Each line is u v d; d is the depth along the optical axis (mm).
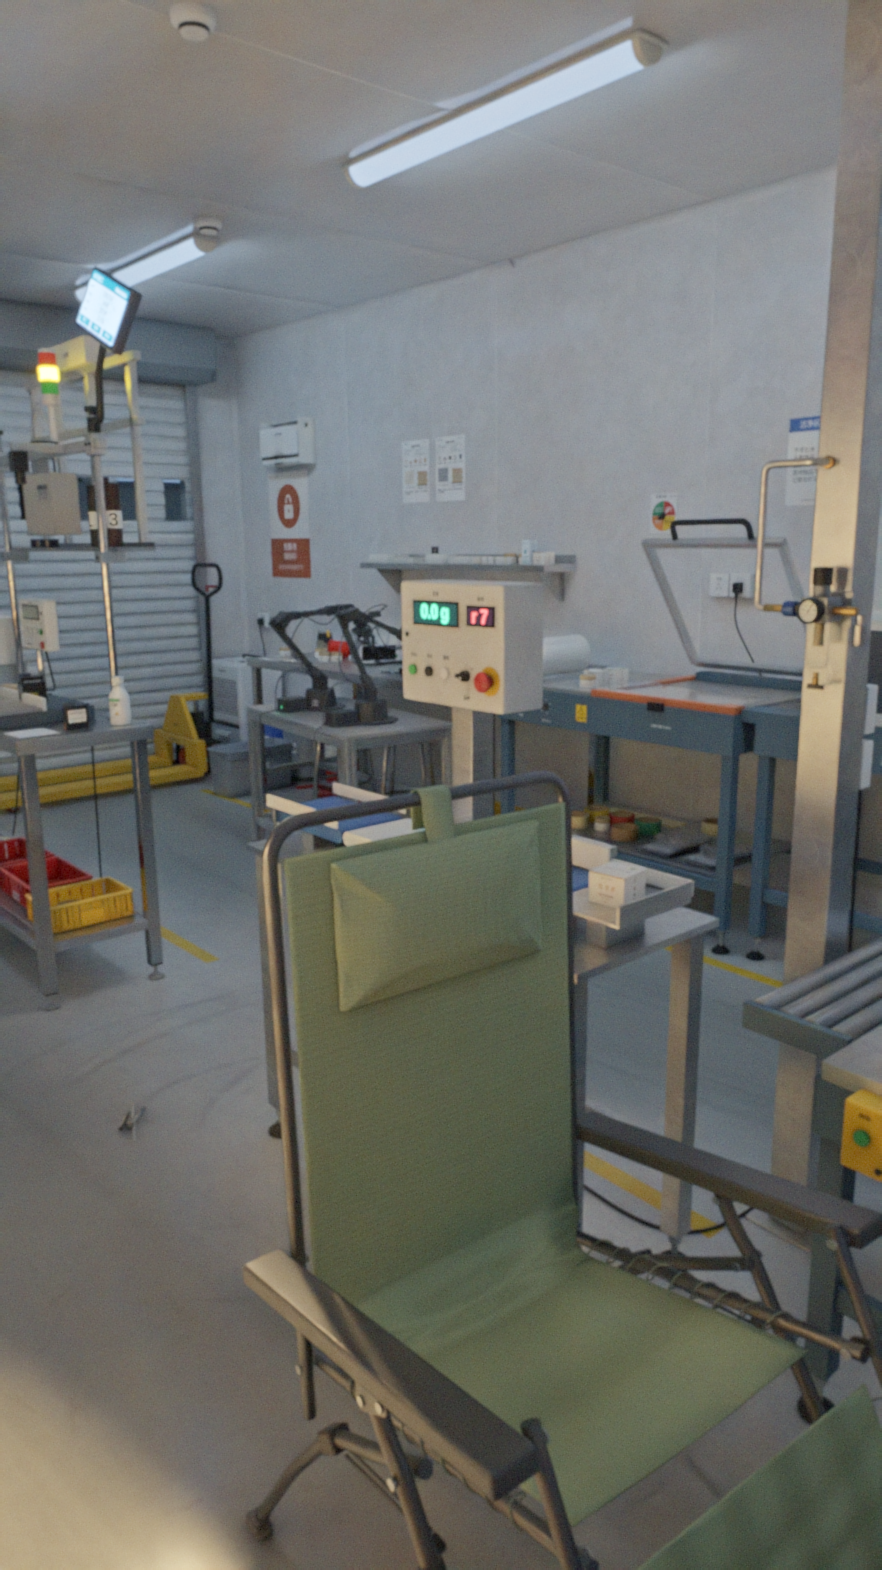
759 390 3785
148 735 3116
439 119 3037
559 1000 1471
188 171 3441
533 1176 1484
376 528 5563
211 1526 1453
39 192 3635
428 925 1271
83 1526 1455
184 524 6292
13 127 3068
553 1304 1376
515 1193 1467
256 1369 1729
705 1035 2879
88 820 5190
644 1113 2490
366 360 5413
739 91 2868
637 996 3129
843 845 1891
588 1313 1342
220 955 3471
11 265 4574
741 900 3954
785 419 3727
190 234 4144
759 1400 1657
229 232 4122
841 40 2579
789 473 3745
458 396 4948
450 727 4119
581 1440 1100
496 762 5139
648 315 4089
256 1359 1750
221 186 3588
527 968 1427
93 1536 1440
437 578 5257
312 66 2692
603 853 1828
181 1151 2352
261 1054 2795
